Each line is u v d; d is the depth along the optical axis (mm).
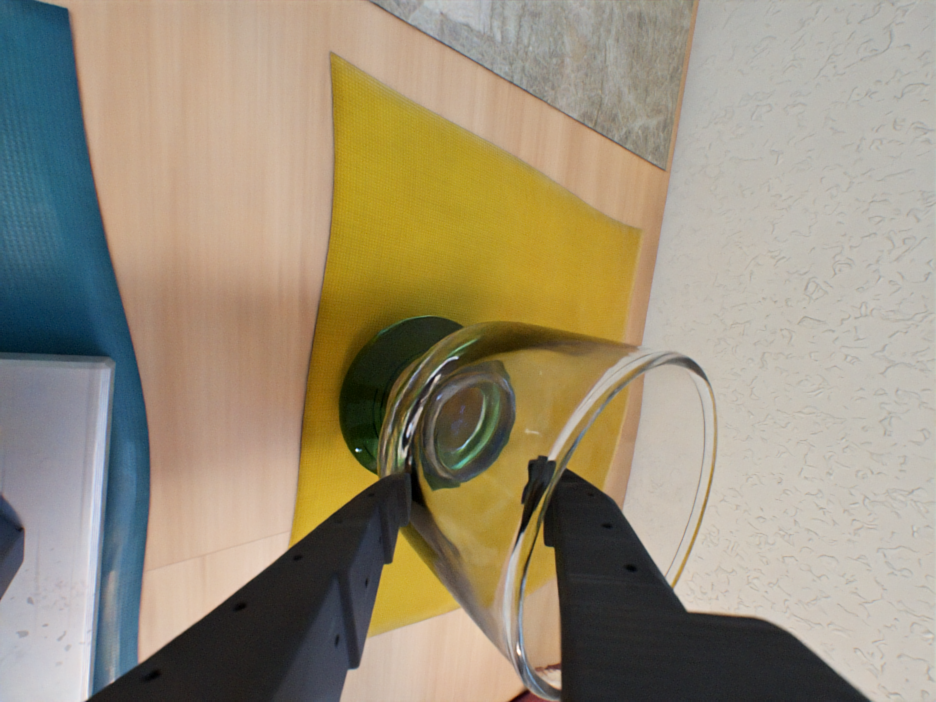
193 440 125
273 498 143
